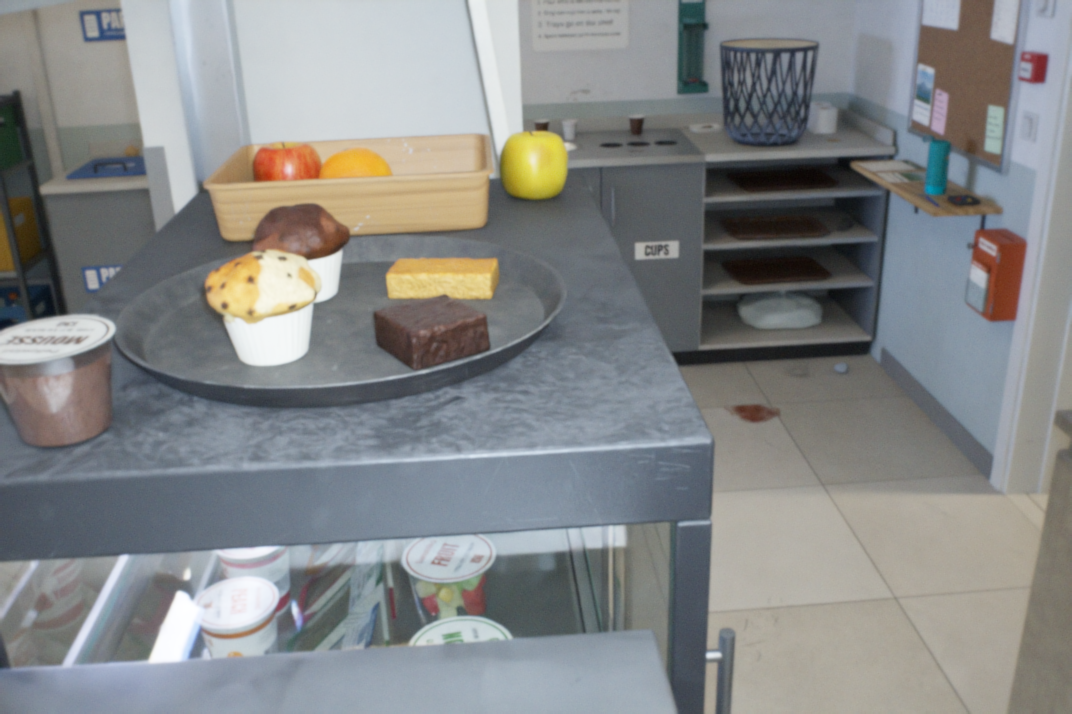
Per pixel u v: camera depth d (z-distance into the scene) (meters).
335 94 1.601
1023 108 3.172
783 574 3.053
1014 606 2.867
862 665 2.663
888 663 2.667
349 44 1.574
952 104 3.618
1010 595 2.915
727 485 3.553
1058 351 3.237
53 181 4.028
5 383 0.576
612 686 0.542
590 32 4.475
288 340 0.688
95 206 4.015
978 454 3.583
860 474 3.592
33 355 0.572
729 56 4.097
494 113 1.265
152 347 0.733
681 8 4.458
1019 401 3.304
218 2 1.530
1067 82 2.920
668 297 4.336
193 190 1.641
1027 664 2.107
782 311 4.576
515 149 1.093
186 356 0.715
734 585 3.011
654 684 0.542
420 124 1.628
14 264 4.269
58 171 4.501
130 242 4.080
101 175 4.054
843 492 3.482
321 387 0.616
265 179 1.076
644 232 4.220
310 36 1.565
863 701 2.538
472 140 1.164
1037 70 3.018
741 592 2.978
